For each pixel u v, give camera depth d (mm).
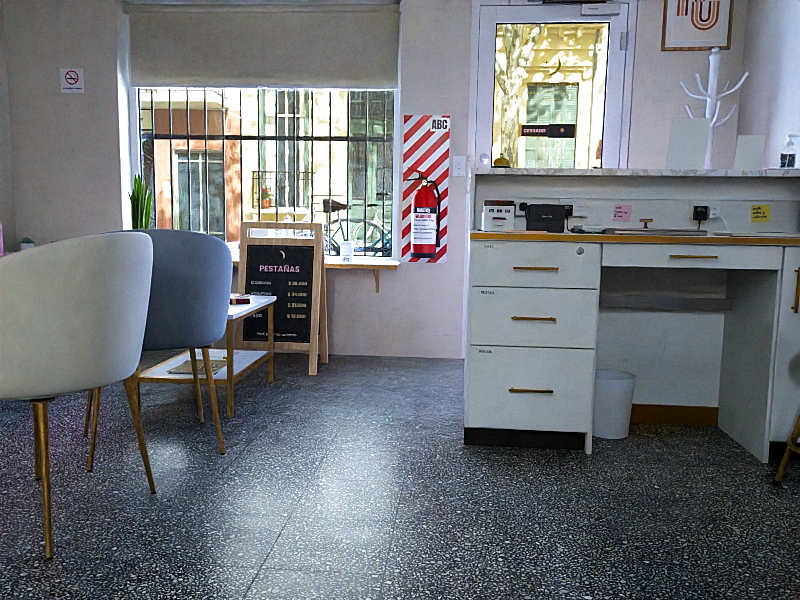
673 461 2570
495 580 1703
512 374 2597
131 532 1927
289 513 2060
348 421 2985
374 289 4350
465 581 1695
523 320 2570
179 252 2324
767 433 2564
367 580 1692
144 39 4408
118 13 4323
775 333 2520
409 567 1757
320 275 3869
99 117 4365
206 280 2419
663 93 4076
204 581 1677
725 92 3723
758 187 2904
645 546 1898
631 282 2991
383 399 3353
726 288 2960
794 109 3381
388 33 4282
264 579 1689
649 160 4126
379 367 4060
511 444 2688
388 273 4331
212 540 1885
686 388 3024
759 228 2923
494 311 2575
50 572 1714
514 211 2667
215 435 2770
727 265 2488
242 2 4316
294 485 2272
